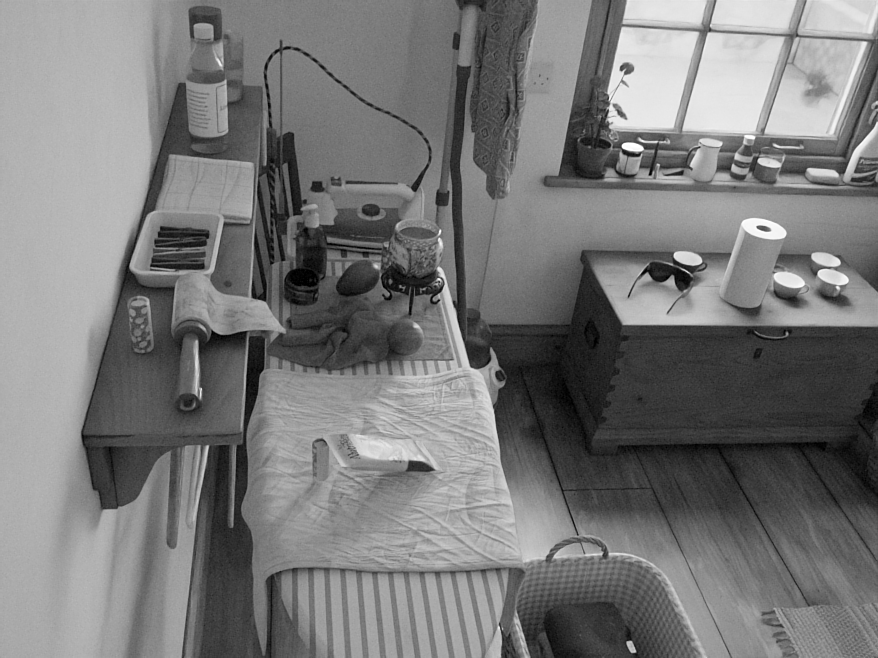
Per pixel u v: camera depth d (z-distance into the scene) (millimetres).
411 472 1422
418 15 2440
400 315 1790
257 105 1776
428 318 1791
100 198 1065
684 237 2966
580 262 2972
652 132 2848
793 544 2579
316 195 1953
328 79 2511
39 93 800
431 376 1628
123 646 1221
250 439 1469
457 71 2200
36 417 792
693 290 2712
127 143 1247
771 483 2786
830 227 3015
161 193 1402
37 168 794
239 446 2702
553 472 2736
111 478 1035
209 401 1022
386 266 1903
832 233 3030
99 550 1062
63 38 887
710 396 2739
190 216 1326
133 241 1298
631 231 2926
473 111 2560
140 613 1364
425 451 1439
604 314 2704
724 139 2894
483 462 1453
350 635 1164
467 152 2692
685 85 2800
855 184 2917
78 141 952
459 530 1328
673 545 2533
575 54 2557
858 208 2984
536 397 3033
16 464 733
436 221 2527
